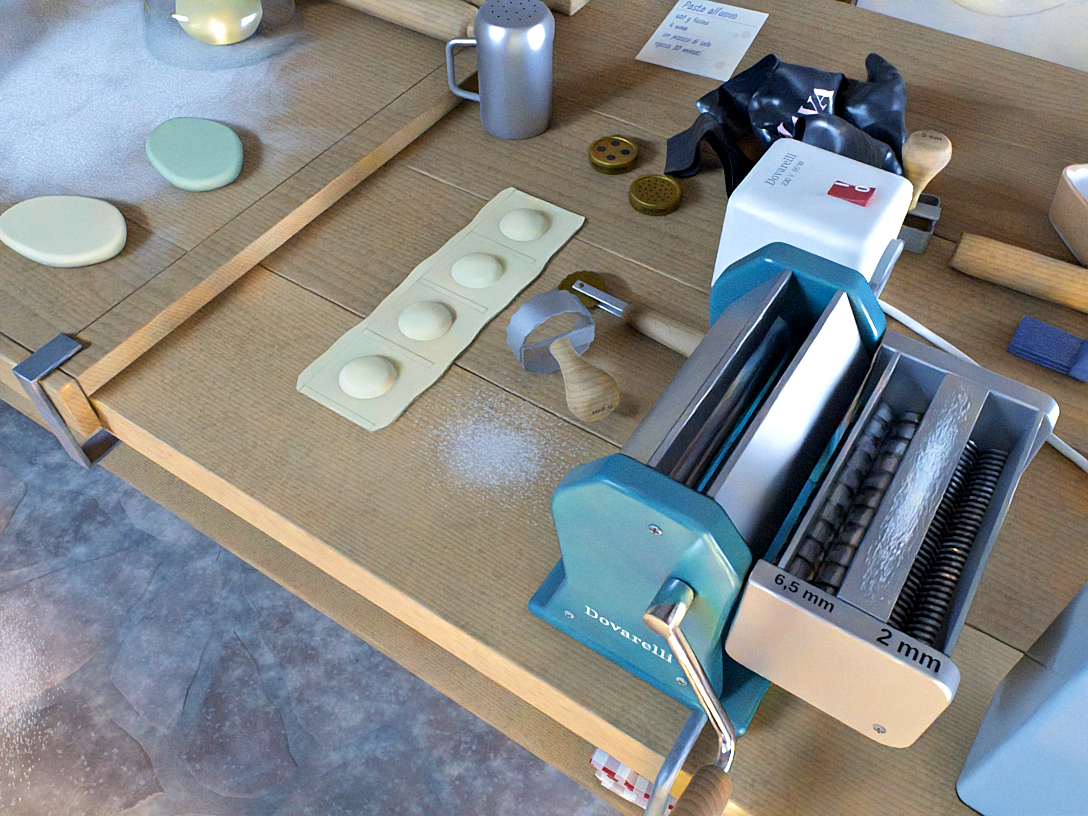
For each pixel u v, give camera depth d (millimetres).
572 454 615
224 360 668
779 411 422
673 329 664
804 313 491
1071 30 2103
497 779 1253
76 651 1369
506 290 713
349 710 1314
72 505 1535
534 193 795
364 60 892
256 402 643
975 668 520
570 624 511
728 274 505
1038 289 698
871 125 775
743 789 477
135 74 874
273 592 1433
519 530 577
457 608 542
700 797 428
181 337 683
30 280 690
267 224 733
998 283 714
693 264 737
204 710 1313
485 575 556
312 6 960
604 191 797
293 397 646
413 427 629
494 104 822
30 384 624
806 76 761
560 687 512
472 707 1119
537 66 795
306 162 786
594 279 710
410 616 567
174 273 696
